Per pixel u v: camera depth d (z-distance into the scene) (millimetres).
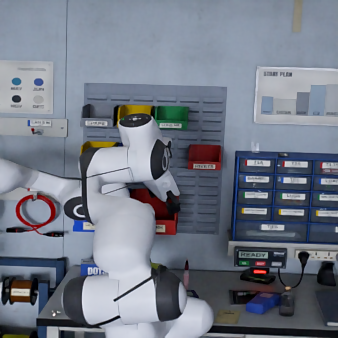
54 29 2482
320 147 2519
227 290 2368
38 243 2626
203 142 2530
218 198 2564
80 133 2545
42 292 2312
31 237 2623
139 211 1405
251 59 2473
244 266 2384
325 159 2347
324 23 2441
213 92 2497
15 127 2537
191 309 1626
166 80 2498
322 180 2362
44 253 2632
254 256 2375
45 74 2508
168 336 1627
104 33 2478
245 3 2440
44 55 2500
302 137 2515
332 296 2290
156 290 1319
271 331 2041
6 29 2489
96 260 1345
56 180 2055
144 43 2478
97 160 1594
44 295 2313
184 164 2539
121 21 2468
